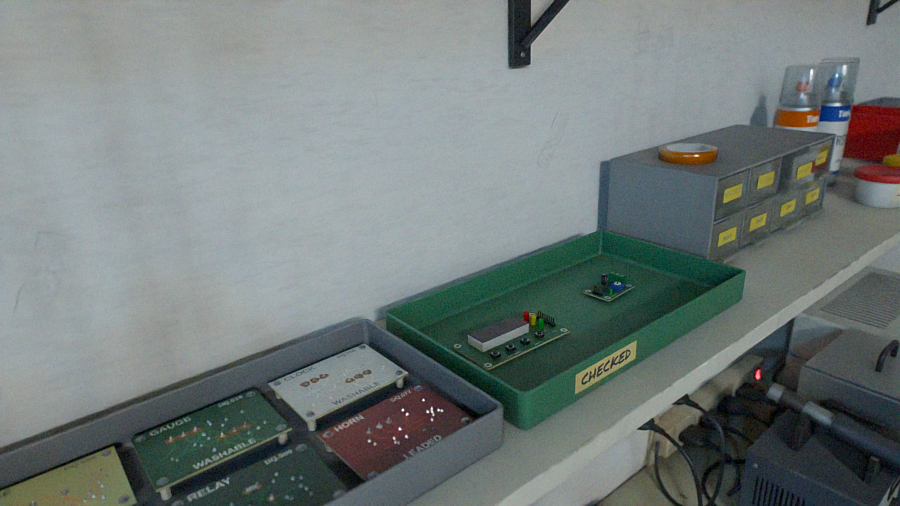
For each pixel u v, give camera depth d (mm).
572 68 636
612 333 507
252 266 466
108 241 398
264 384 448
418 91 521
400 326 486
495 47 563
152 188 407
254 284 471
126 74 380
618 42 672
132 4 372
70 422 413
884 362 902
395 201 536
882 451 753
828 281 596
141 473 372
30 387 392
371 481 318
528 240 663
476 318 542
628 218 684
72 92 365
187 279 437
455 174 572
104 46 369
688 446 1026
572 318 535
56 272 384
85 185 382
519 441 388
